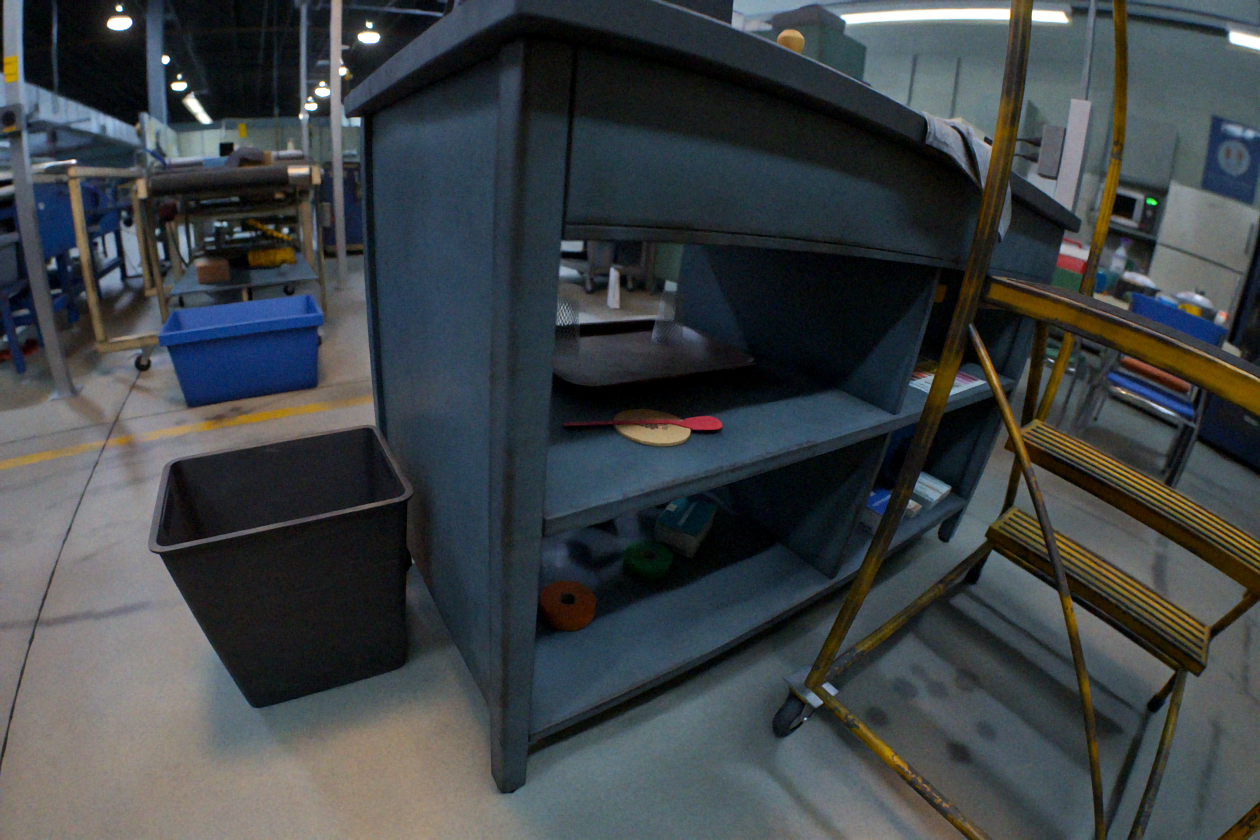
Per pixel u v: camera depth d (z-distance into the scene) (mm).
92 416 1715
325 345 2521
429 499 764
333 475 909
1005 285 446
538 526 495
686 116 377
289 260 2902
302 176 1992
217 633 684
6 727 646
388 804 687
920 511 1190
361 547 733
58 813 555
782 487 1032
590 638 817
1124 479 624
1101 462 671
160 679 815
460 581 697
